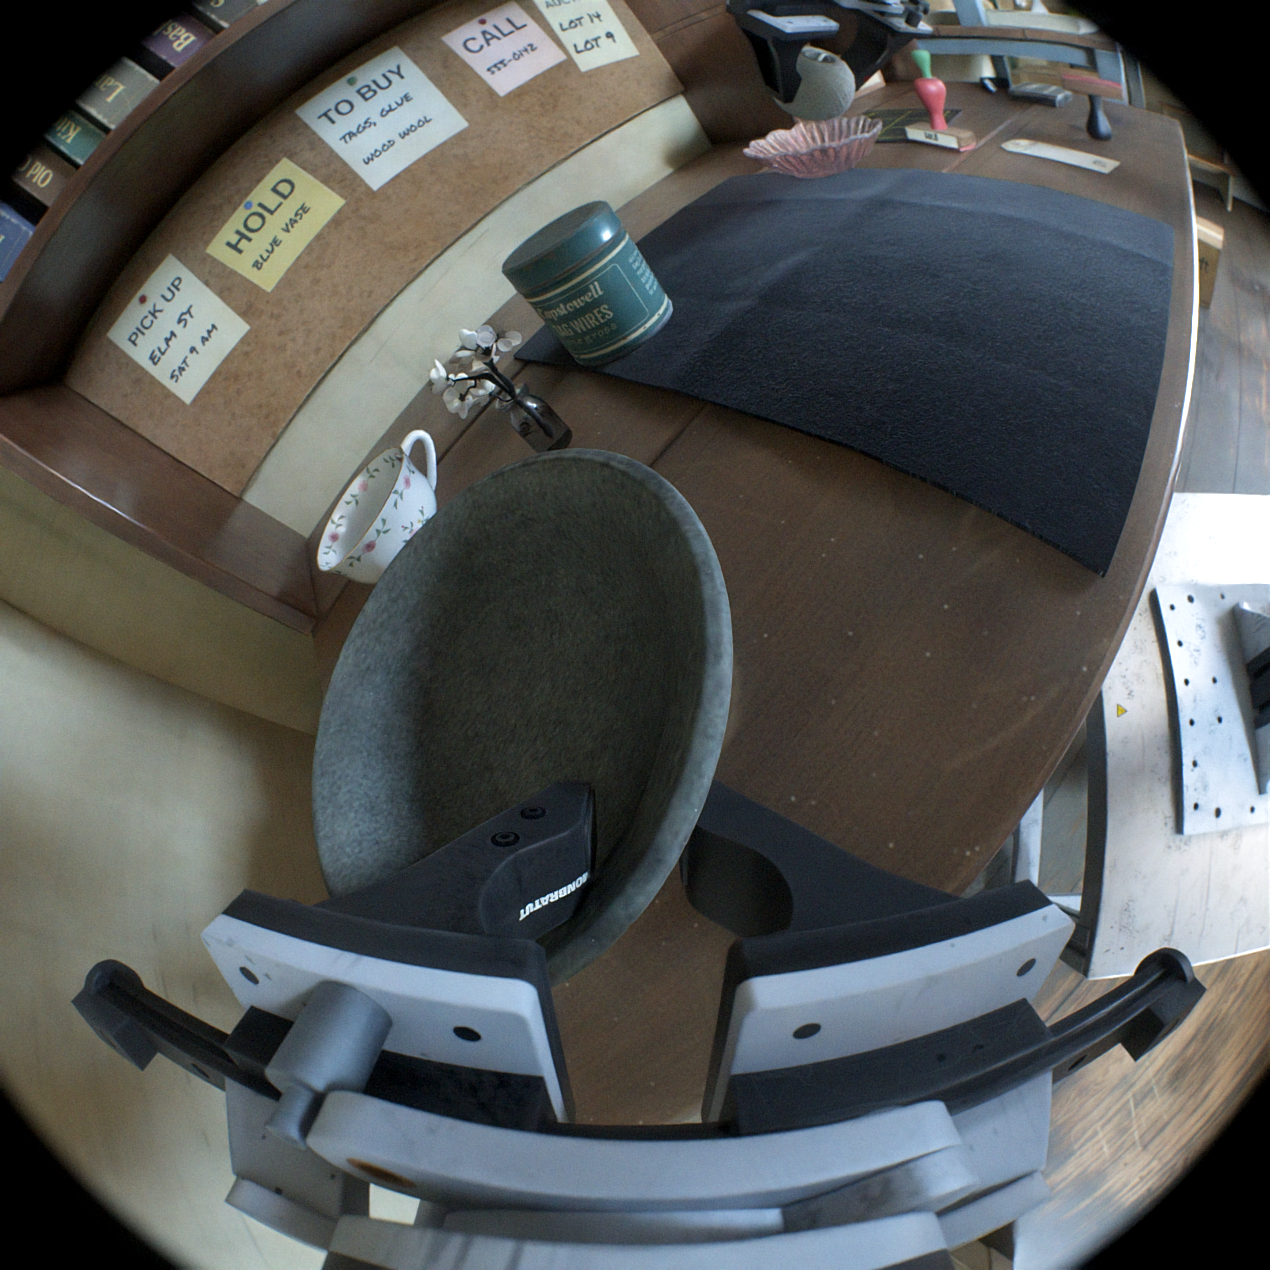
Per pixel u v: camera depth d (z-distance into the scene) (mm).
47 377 180
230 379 337
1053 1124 312
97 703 319
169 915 248
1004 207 165
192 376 307
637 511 131
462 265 424
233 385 342
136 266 202
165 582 397
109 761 294
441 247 388
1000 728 111
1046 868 545
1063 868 528
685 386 227
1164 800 217
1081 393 118
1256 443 415
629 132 401
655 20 265
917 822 114
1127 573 99
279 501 451
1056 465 119
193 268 246
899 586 142
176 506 288
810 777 136
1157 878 198
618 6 247
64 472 171
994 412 138
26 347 122
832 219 236
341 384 427
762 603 166
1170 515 271
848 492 164
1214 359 499
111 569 341
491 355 202
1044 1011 439
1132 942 190
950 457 143
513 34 240
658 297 254
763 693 154
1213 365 502
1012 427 132
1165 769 225
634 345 265
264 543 386
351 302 372
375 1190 170
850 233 220
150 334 253
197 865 313
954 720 119
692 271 282
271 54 105
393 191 319
